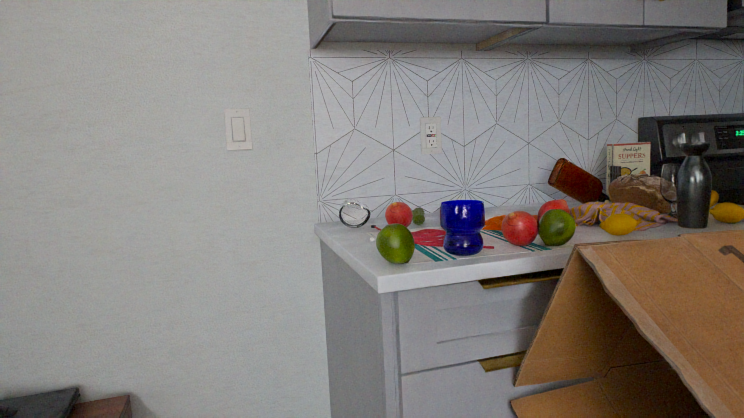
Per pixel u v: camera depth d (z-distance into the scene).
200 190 1.316
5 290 1.207
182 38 1.266
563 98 1.611
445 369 0.870
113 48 1.223
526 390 0.934
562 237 0.923
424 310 0.847
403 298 0.833
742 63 1.822
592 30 1.392
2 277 1.202
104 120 1.233
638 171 1.578
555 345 0.830
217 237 1.341
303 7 1.347
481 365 0.879
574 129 1.636
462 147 1.523
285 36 1.340
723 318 0.587
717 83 1.797
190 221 1.316
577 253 0.695
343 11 1.053
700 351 0.542
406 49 1.444
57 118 1.203
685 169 1.060
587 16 1.231
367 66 1.410
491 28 1.307
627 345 0.876
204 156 1.310
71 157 1.220
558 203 1.089
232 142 1.322
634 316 0.579
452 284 0.858
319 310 1.446
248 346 1.395
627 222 1.004
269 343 1.412
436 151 1.492
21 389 1.238
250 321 1.390
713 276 0.645
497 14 1.158
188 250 1.322
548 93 1.593
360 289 0.982
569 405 0.886
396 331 0.852
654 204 1.270
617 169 1.501
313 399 1.468
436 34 1.346
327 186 1.411
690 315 0.588
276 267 1.396
